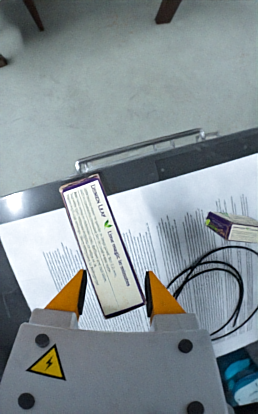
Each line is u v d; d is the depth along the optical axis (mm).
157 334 82
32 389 62
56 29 1127
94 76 1164
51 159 1223
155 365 70
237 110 1174
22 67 1158
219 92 1163
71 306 114
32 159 1224
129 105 1182
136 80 1164
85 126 1199
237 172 345
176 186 349
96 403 58
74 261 366
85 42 1138
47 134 1206
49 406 57
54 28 1127
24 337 81
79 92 1176
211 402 54
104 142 1209
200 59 1140
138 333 83
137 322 382
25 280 373
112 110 1187
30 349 77
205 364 67
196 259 365
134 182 350
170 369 68
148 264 366
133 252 363
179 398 57
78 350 77
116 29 1125
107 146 1212
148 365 70
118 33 1128
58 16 1116
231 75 1147
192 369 66
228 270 363
